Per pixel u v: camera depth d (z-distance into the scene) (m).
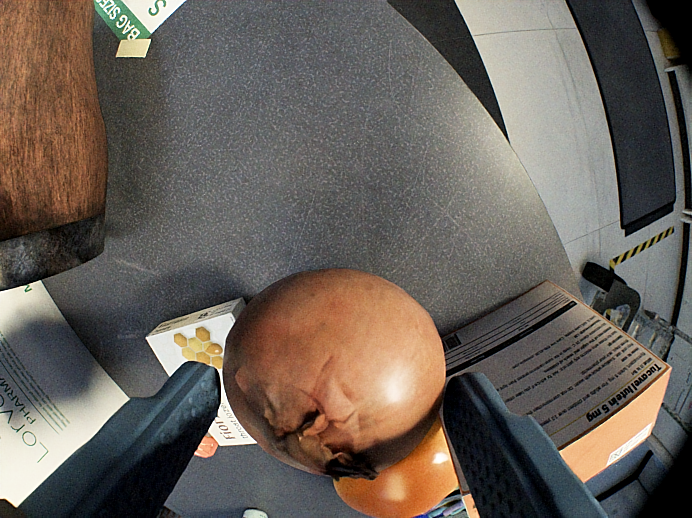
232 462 0.251
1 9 0.061
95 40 0.159
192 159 0.176
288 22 0.146
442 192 0.163
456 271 0.174
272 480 0.253
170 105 0.168
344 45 0.147
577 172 0.958
